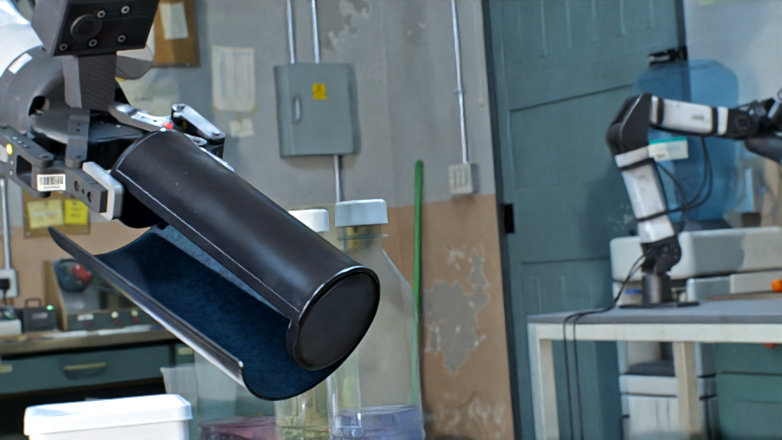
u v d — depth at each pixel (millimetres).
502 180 4978
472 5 5071
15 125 945
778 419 3268
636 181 3170
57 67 943
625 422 3804
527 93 4829
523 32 4851
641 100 3158
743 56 3969
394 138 5563
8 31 994
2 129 898
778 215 3886
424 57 5353
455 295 5248
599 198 4534
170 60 5153
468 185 5072
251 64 5312
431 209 5361
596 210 4549
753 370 3332
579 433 4694
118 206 855
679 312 2886
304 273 789
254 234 811
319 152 5318
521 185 4901
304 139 5291
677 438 3635
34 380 4291
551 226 4751
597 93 4535
